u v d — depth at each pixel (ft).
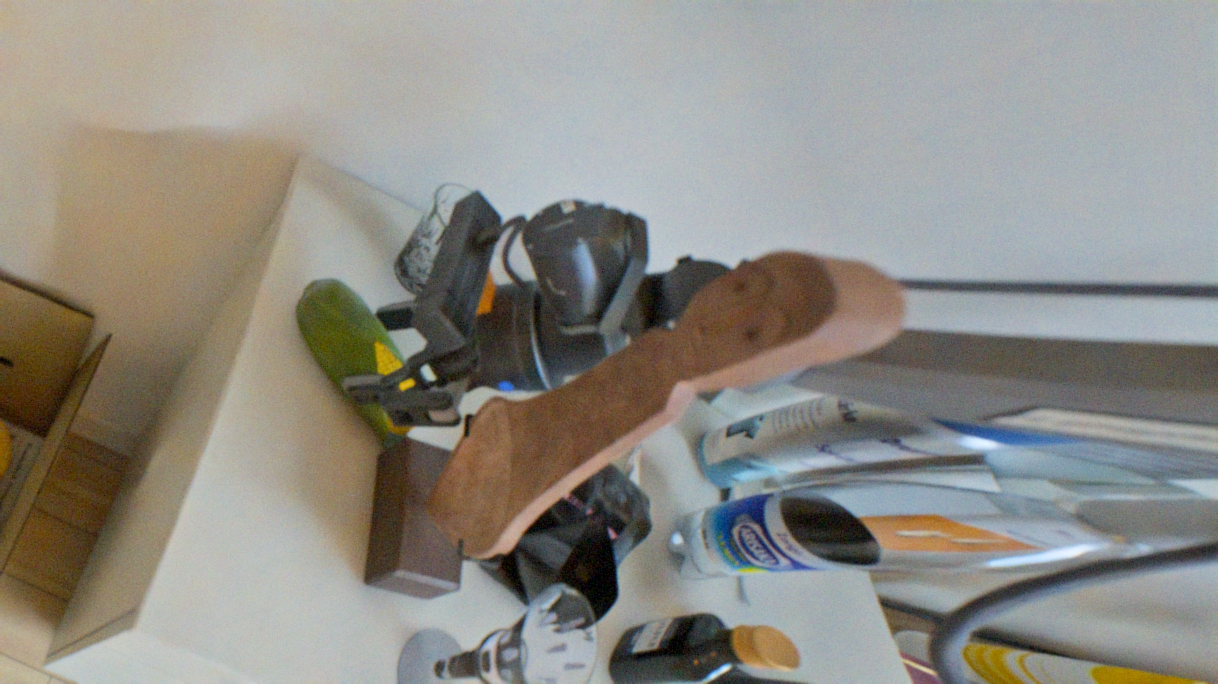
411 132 1.977
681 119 1.363
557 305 1.191
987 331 1.520
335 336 1.782
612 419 0.979
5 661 4.576
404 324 1.796
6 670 4.555
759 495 1.512
